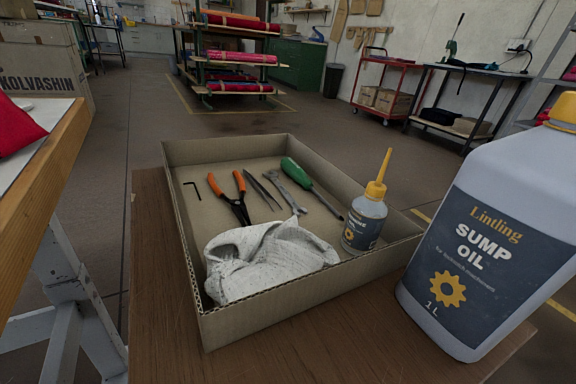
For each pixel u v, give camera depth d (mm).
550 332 957
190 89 4161
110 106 2884
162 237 333
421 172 2157
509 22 2459
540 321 994
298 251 271
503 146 177
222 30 3206
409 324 262
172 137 2264
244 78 3771
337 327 251
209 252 299
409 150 2624
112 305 873
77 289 473
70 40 2157
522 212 167
